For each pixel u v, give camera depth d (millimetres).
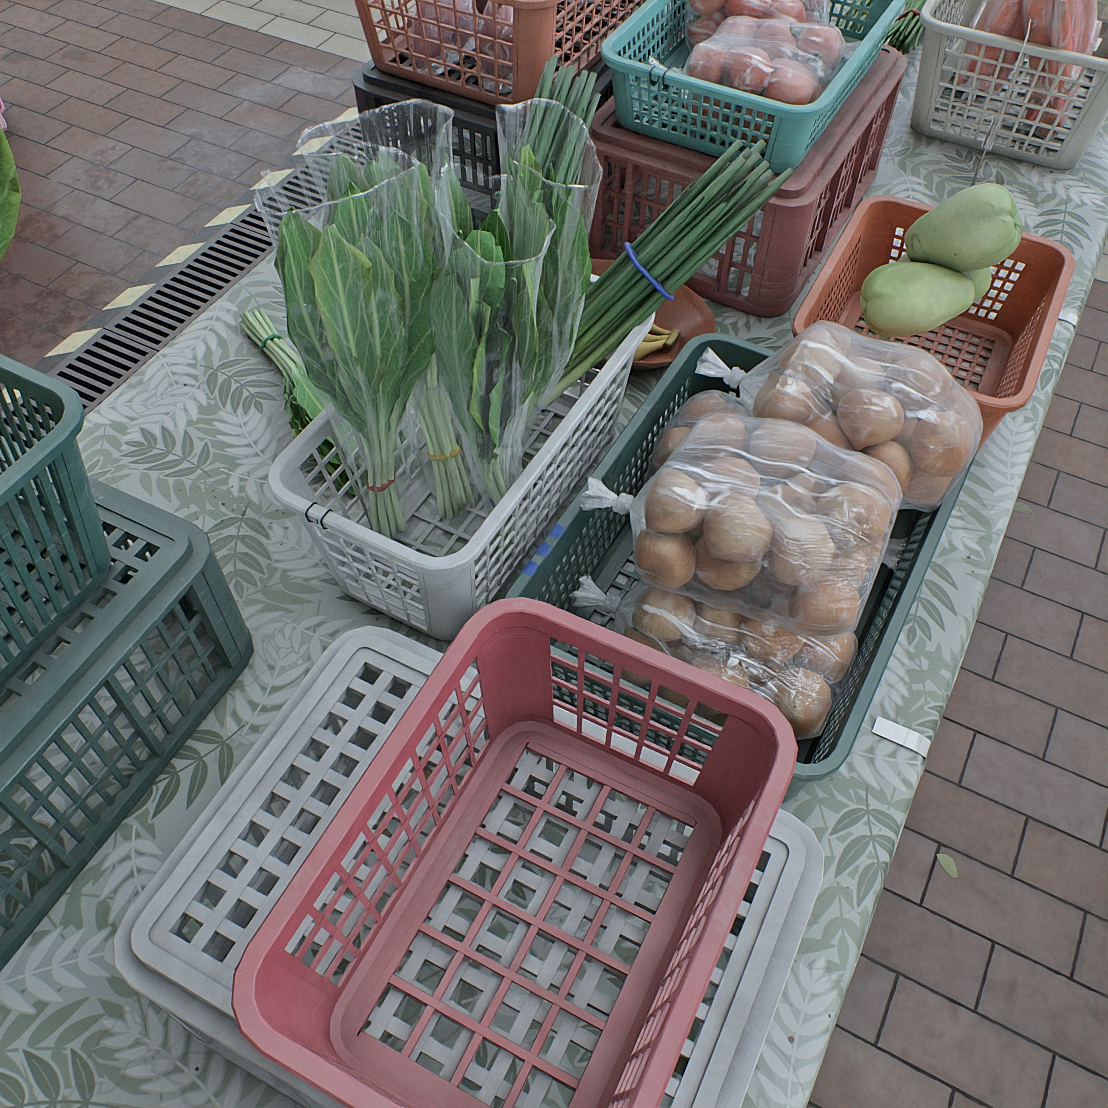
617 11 1289
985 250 1007
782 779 583
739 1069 615
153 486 1101
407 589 915
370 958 638
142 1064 761
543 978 639
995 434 1151
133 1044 769
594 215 1286
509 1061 611
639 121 1197
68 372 2488
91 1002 787
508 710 720
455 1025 778
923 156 1484
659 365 1170
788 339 1246
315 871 550
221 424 1157
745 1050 622
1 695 760
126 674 961
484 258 747
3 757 732
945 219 1016
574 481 1086
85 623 995
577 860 685
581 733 720
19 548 833
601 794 707
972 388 1191
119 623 794
